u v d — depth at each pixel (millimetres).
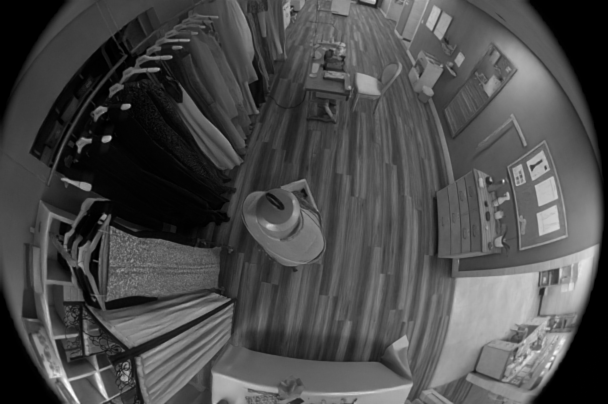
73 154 1299
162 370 532
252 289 1938
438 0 1471
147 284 767
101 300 421
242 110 1972
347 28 3853
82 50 311
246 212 617
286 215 439
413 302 1872
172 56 838
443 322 1749
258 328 1801
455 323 1722
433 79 2512
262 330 1795
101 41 427
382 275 1988
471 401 993
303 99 2752
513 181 1087
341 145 2490
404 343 1703
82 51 316
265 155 2427
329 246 2092
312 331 1800
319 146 2477
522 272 792
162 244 940
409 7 2731
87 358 365
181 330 791
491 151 1444
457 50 1667
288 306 1889
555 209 472
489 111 1371
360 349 1716
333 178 2339
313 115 2646
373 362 1520
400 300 1888
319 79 1902
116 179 857
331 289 1948
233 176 2335
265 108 2686
